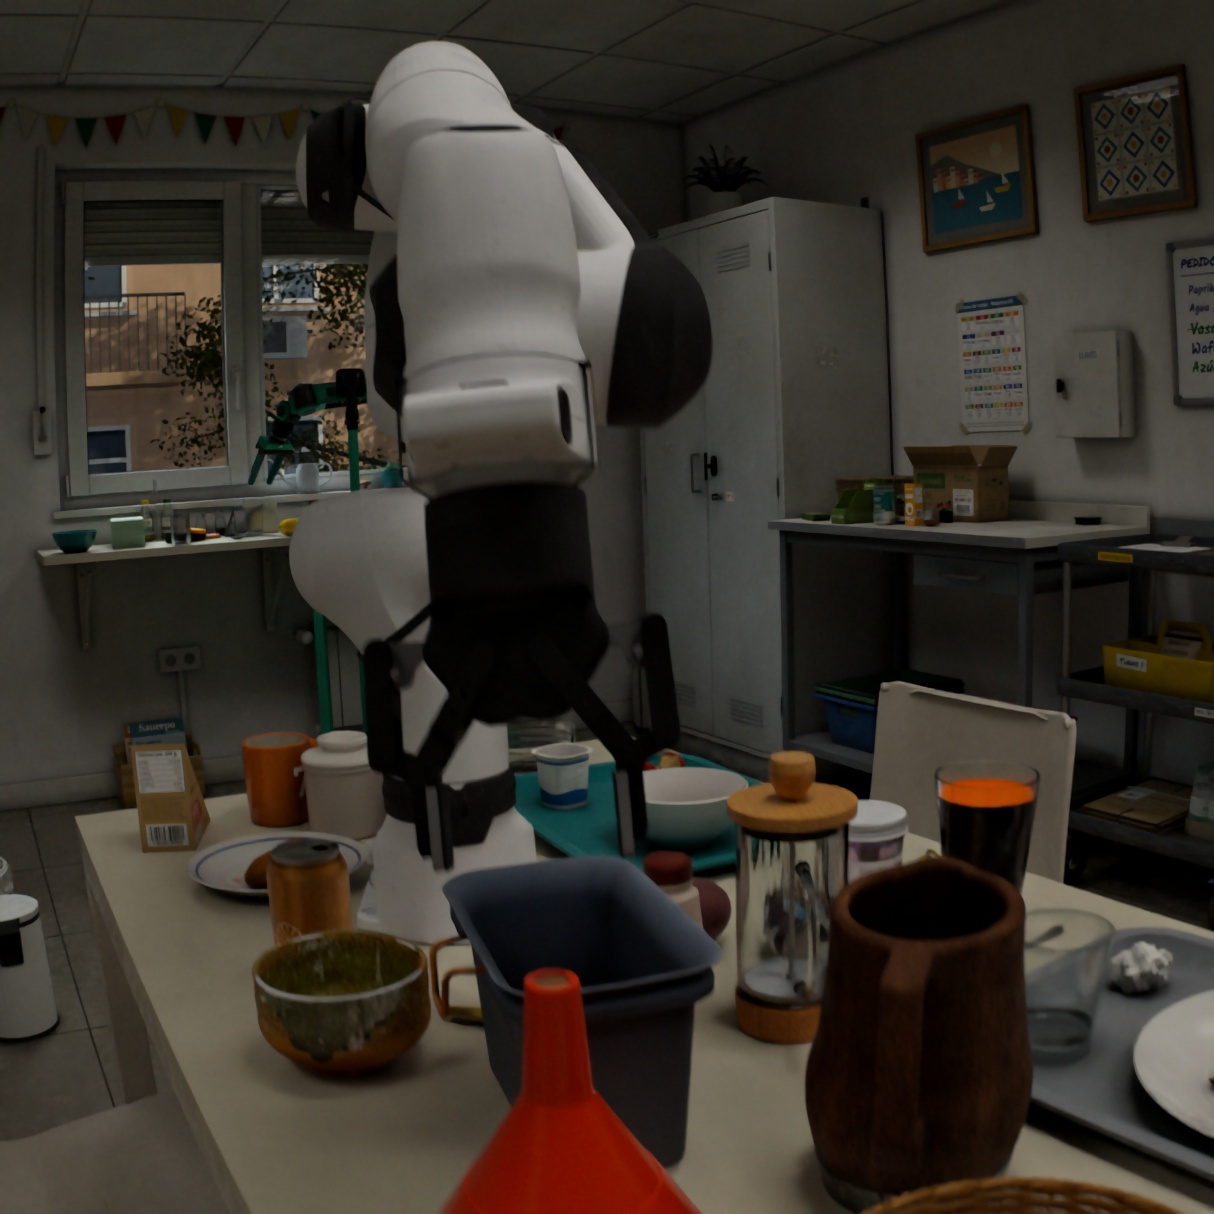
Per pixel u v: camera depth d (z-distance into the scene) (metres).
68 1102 2.085
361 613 1.037
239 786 4.393
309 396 3.991
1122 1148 0.660
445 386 0.541
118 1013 1.438
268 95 4.330
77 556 3.723
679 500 4.611
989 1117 0.595
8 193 3.893
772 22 3.847
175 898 1.168
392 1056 0.803
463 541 0.538
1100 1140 0.673
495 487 0.537
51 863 3.490
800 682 4.151
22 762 4.077
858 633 4.264
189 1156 1.214
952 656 4.115
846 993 0.626
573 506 0.553
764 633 4.216
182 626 4.346
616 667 5.261
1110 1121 0.657
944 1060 0.596
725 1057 0.833
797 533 3.935
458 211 0.549
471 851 1.064
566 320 0.567
